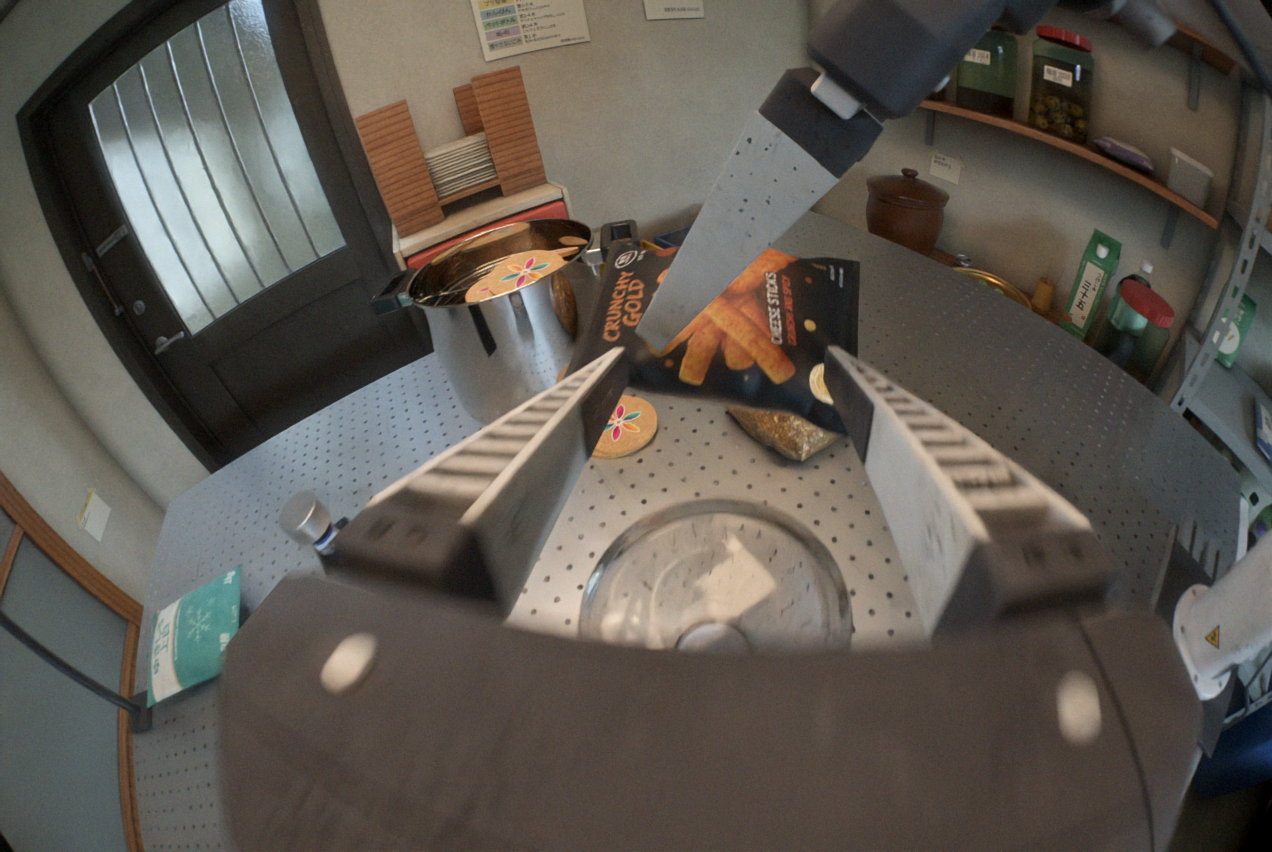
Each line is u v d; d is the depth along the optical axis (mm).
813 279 191
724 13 1014
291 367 1122
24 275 366
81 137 371
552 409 115
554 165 1116
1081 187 655
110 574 616
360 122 600
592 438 127
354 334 1184
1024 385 470
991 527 58
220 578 403
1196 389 345
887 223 1037
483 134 817
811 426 422
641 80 1065
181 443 932
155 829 145
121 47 318
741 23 1054
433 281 562
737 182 101
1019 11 51
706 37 1048
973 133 880
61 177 372
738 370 179
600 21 908
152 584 433
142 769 202
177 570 454
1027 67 607
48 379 526
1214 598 118
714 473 469
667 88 1111
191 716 283
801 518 410
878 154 1231
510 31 832
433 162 737
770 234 107
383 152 655
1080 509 323
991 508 57
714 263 129
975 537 50
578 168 1152
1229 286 224
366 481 542
